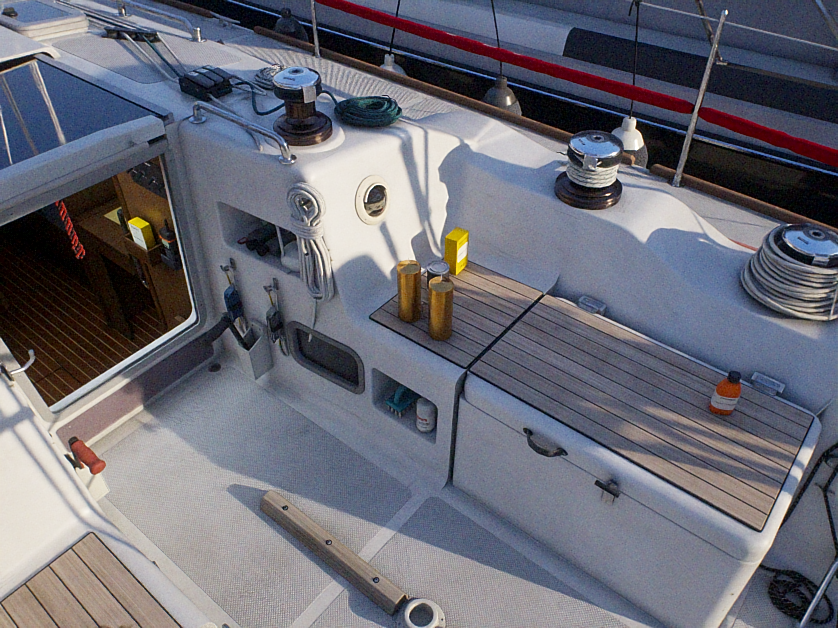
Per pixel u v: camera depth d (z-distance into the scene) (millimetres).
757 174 3052
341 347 2069
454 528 1973
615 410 1717
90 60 2320
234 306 2233
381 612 1788
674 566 1627
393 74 3335
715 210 2477
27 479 1373
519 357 1859
